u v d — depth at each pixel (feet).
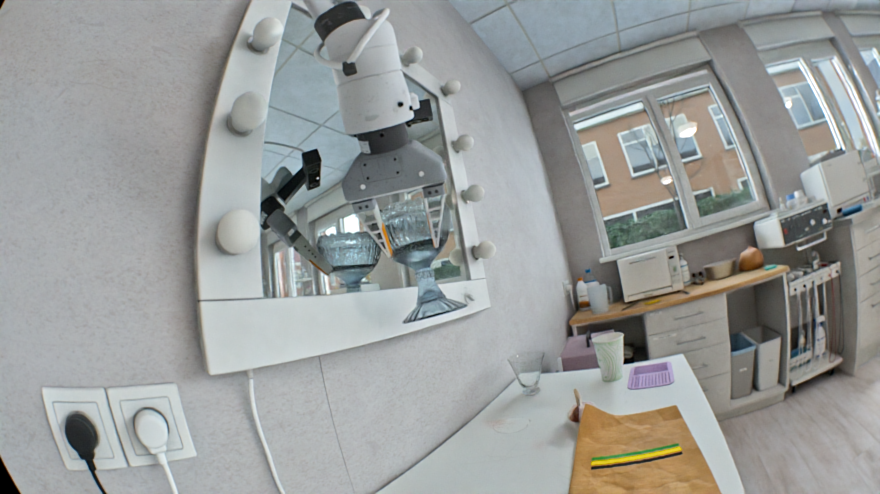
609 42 5.572
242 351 0.783
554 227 5.963
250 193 0.951
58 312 0.299
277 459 0.815
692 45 4.842
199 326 0.719
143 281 0.618
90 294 0.429
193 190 0.844
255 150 0.995
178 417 0.561
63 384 0.238
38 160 0.249
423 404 1.606
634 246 5.997
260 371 0.913
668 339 3.843
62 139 0.342
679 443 0.891
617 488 0.784
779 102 3.658
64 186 0.366
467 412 1.940
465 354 2.120
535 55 6.034
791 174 3.606
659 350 3.900
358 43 0.735
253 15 1.010
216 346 0.711
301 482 0.845
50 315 0.266
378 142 0.923
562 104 6.709
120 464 0.294
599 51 5.910
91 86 0.424
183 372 0.657
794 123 3.454
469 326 2.267
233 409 0.763
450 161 2.410
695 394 1.249
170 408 0.552
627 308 4.417
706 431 0.873
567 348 3.143
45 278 0.272
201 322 0.696
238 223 0.744
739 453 2.145
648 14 4.532
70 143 0.377
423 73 2.406
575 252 6.428
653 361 2.039
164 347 0.626
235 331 0.785
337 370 1.215
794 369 2.629
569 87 6.647
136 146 0.637
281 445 0.857
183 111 0.817
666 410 1.227
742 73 4.188
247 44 0.981
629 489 0.748
